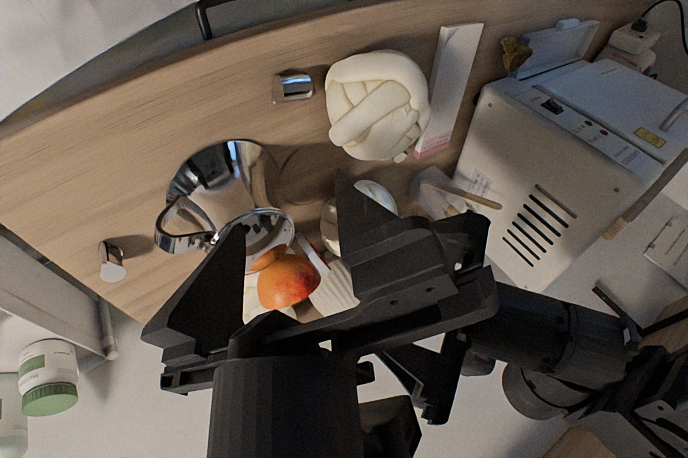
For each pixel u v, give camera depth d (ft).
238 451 0.269
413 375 0.587
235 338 0.346
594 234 1.202
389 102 0.868
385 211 0.333
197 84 0.798
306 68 0.943
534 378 0.705
